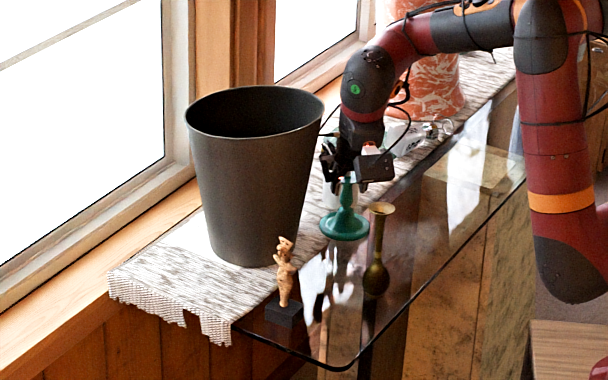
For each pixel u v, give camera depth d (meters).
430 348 2.893
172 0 2.494
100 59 2.362
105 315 2.369
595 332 2.357
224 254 2.330
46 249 2.377
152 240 2.480
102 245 2.457
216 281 2.287
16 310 2.259
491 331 2.832
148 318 2.538
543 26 1.854
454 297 2.786
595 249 1.940
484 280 2.718
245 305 2.225
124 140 2.516
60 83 2.278
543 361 2.275
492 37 2.101
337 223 2.440
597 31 1.937
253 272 2.318
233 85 2.549
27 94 2.205
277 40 2.940
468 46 2.153
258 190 2.225
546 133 1.887
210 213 2.288
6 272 2.300
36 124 2.253
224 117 2.337
